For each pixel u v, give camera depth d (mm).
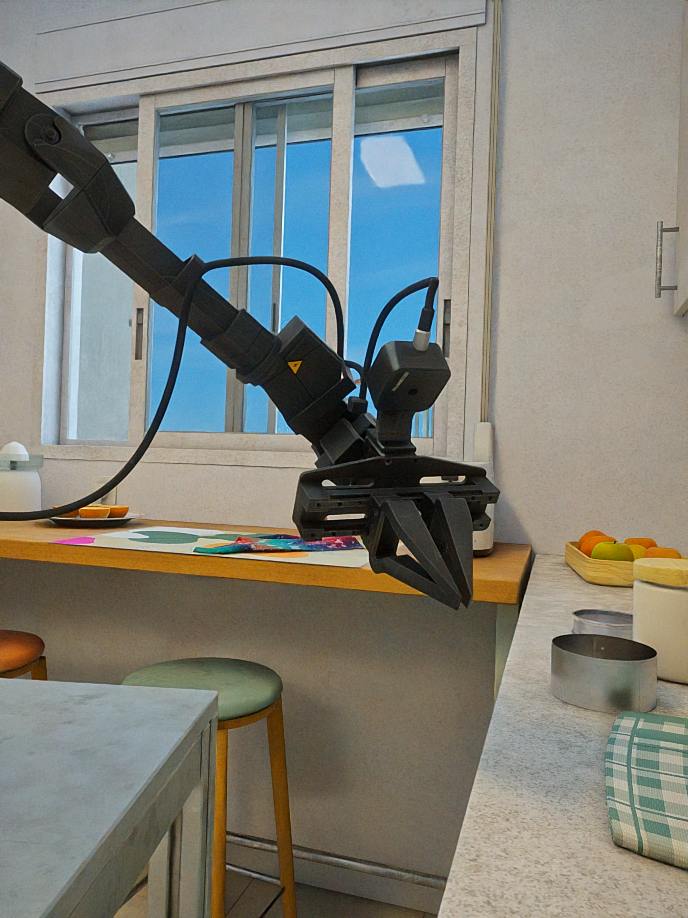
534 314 1649
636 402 1578
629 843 374
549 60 1648
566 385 1624
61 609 2040
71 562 1376
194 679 1375
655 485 1564
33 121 402
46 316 2074
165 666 1450
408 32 1742
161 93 1981
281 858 1452
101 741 454
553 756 495
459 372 1696
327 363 537
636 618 710
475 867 356
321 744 1792
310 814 1798
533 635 843
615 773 446
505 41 1680
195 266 480
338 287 1810
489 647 1668
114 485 472
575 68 1630
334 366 540
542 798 432
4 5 2138
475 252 1693
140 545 1387
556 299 1634
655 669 602
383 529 461
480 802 424
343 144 1813
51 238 2102
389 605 1744
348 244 1813
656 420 1565
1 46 2139
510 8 1677
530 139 1658
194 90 1949
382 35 1763
